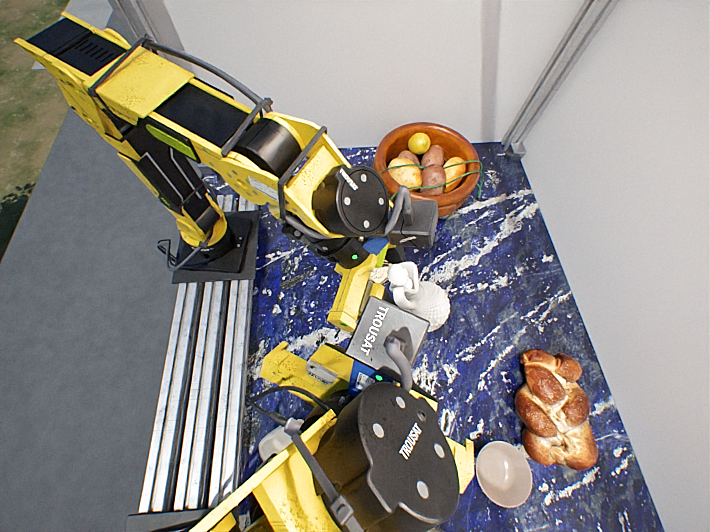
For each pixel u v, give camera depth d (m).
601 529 0.558
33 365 1.408
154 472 0.555
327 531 0.133
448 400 0.646
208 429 0.595
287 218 0.288
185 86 0.305
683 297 0.507
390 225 0.282
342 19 0.624
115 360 1.421
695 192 0.482
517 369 0.673
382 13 0.619
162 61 0.311
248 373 0.664
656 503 0.570
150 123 0.289
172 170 0.482
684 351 0.510
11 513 1.182
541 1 0.617
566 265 0.762
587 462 0.555
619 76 0.597
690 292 0.496
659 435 0.558
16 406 1.337
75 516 1.180
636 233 0.580
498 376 0.666
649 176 0.551
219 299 0.691
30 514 1.181
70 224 1.723
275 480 0.135
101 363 1.415
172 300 1.543
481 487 0.542
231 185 0.305
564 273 0.770
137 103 0.288
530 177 0.882
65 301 1.536
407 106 0.819
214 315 0.676
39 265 1.617
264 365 0.275
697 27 0.468
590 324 0.698
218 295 0.695
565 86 0.734
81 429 1.303
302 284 0.751
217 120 0.292
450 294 0.744
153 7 0.586
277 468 0.139
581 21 0.631
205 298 0.692
